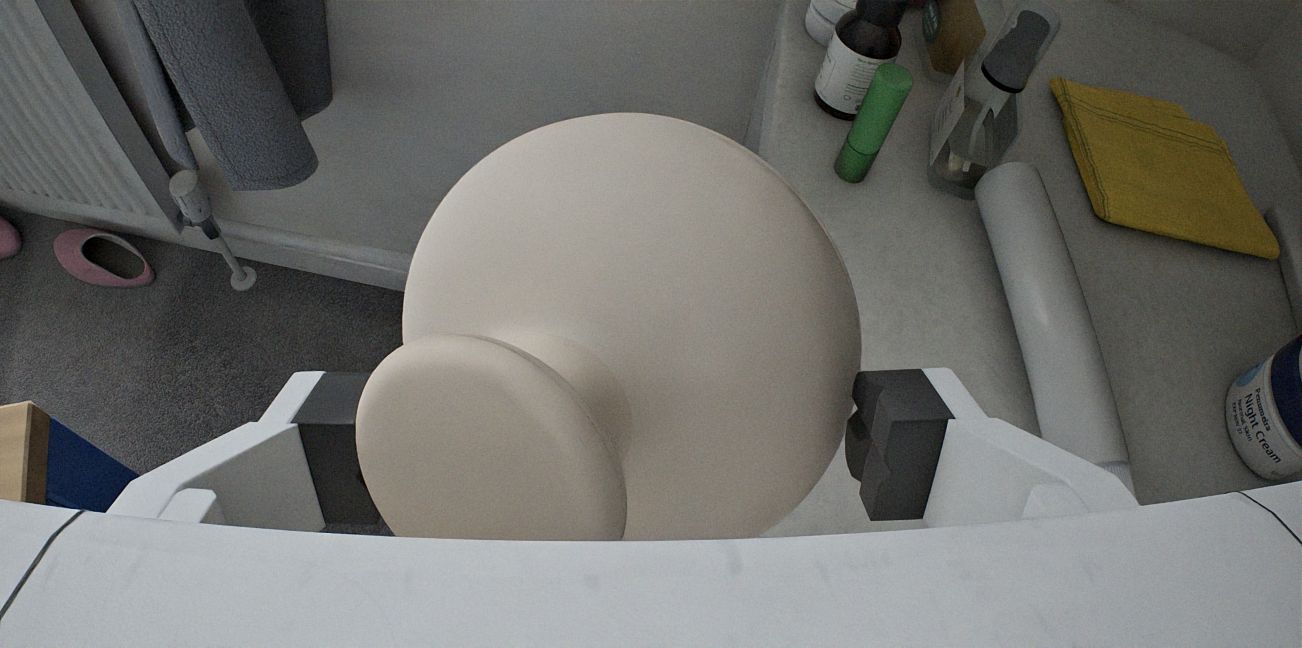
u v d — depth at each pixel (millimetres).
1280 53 456
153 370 1052
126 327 1081
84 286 1107
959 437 94
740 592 57
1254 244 354
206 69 538
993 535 62
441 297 116
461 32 687
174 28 496
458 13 665
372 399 90
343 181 944
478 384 83
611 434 104
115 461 287
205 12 496
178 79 541
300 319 1120
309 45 688
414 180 917
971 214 349
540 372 83
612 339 104
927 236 340
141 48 545
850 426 115
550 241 106
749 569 59
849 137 331
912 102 383
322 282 1154
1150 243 357
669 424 106
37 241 1139
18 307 1073
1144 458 295
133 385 1036
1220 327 335
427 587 57
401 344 1117
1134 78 429
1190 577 54
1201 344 328
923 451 98
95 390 1024
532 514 87
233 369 1069
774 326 103
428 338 87
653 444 108
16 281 1097
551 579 58
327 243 1083
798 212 110
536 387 82
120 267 1121
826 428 111
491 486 88
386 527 985
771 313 102
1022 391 305
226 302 1121
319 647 50
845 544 62
